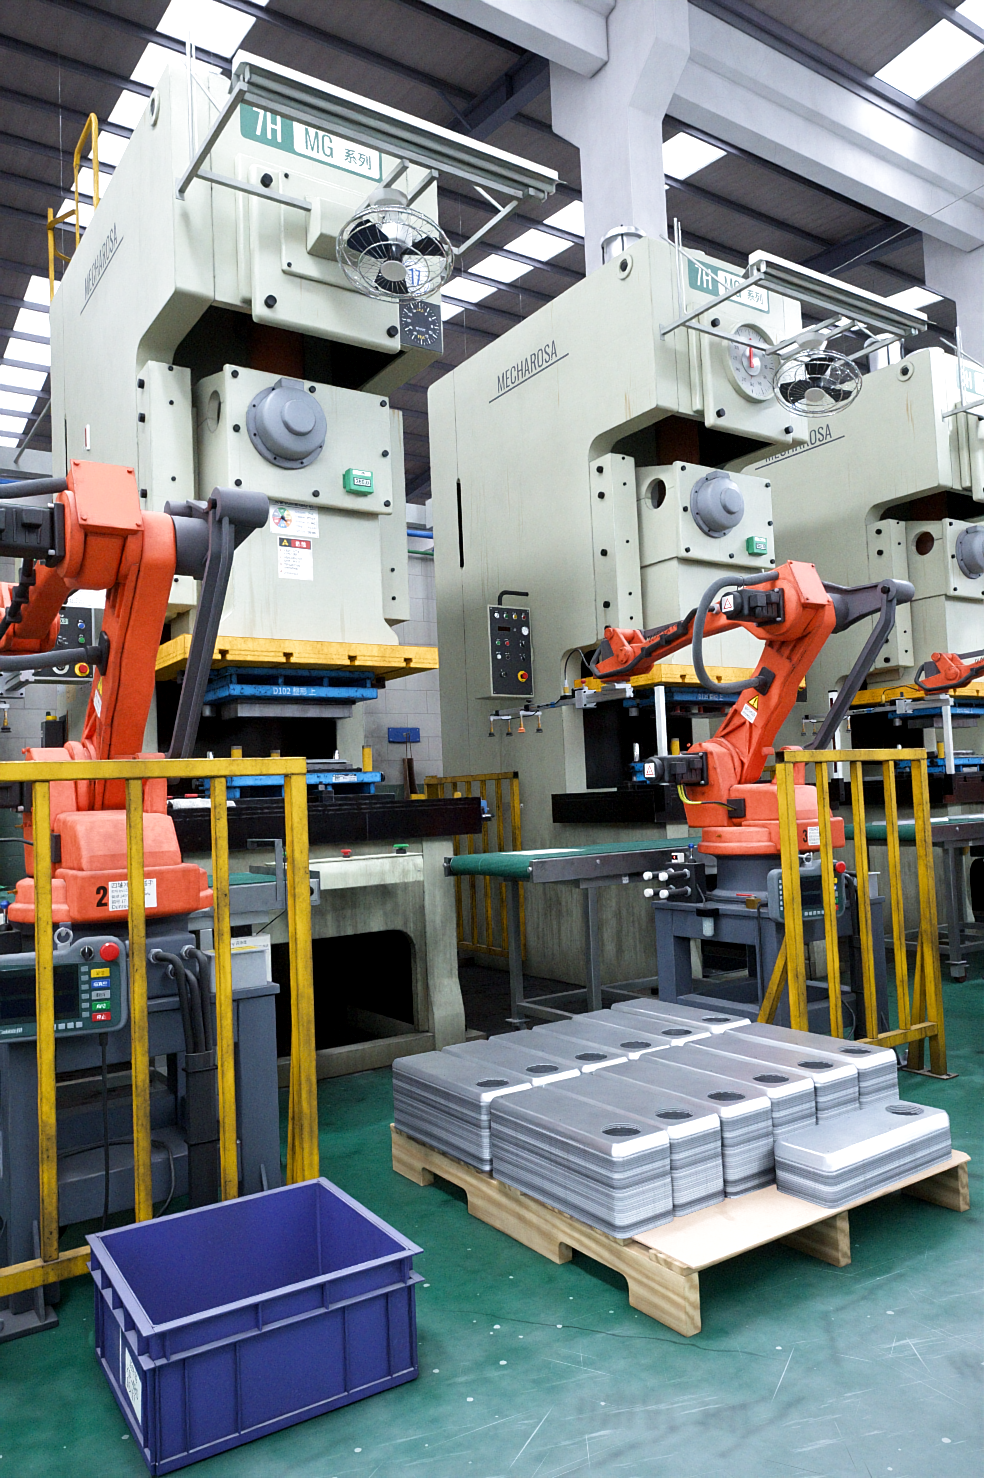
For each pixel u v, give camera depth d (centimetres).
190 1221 210.2
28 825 261.7
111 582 238.4
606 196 1011.0
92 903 230.4
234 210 394.8
